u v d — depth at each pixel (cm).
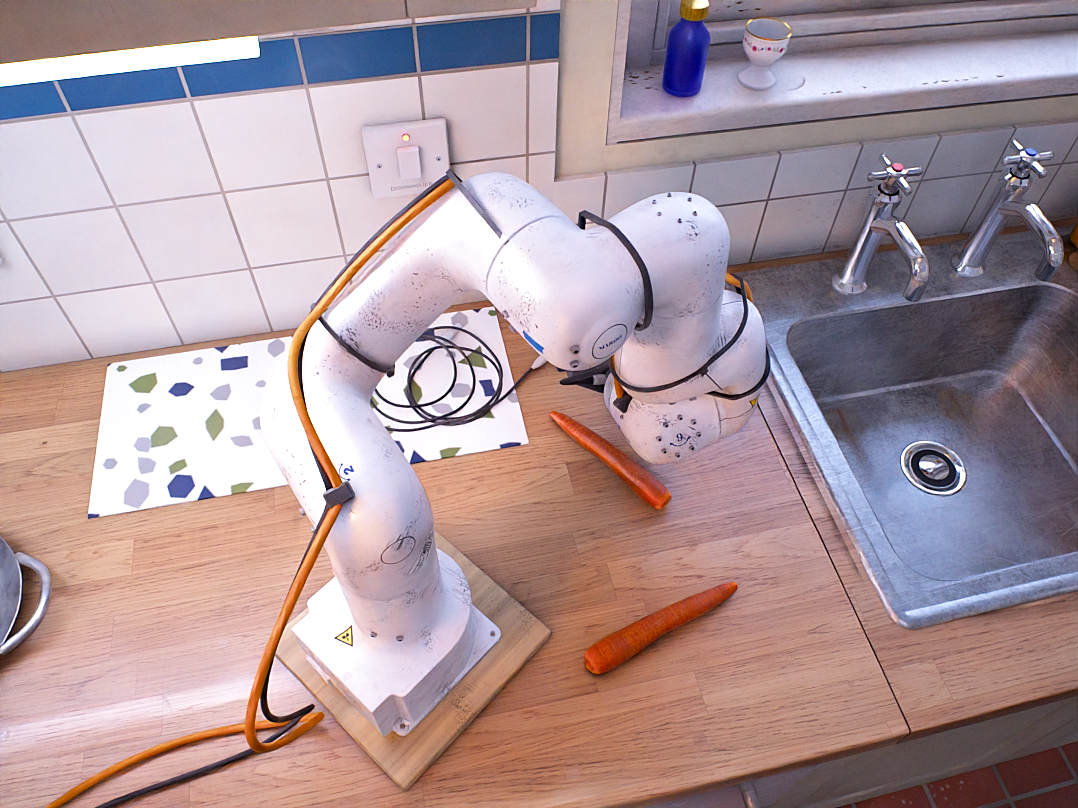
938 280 109.3
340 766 70.8
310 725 68.0
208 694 74.3
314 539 52.2
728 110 91.4
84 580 80.8
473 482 88.8
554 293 51.2
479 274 56.0
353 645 68.5
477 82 81.0
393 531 53.9
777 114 93.1
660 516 86.7
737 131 93.8
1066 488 109.8
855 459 112.1
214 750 71.3
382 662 67.6
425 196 57.3
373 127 81.7
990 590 81.8
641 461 90.9
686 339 60.3
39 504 86.0
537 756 71.7
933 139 100.2
